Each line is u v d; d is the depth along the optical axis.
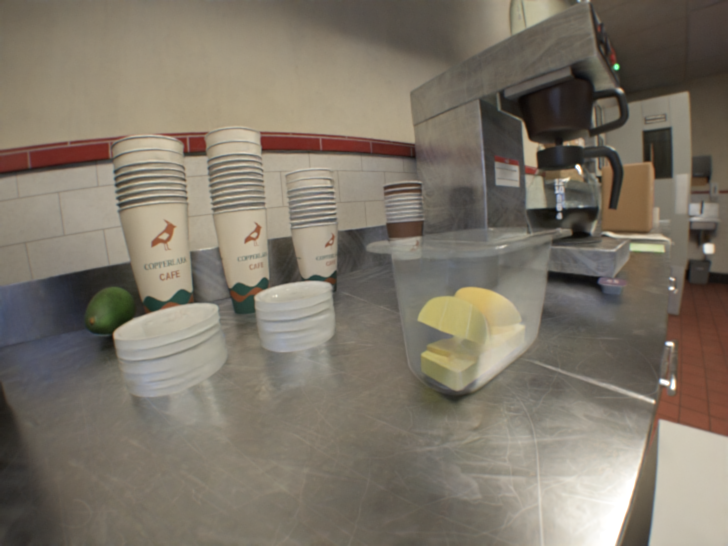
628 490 0.084
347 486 0.118
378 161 0.731
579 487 0.094
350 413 0.173
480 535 0.086
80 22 0.323
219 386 0.211
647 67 2.291
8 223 0.309
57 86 0.324
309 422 0.166
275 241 0.569
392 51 0.717
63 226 0.365
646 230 0.985
